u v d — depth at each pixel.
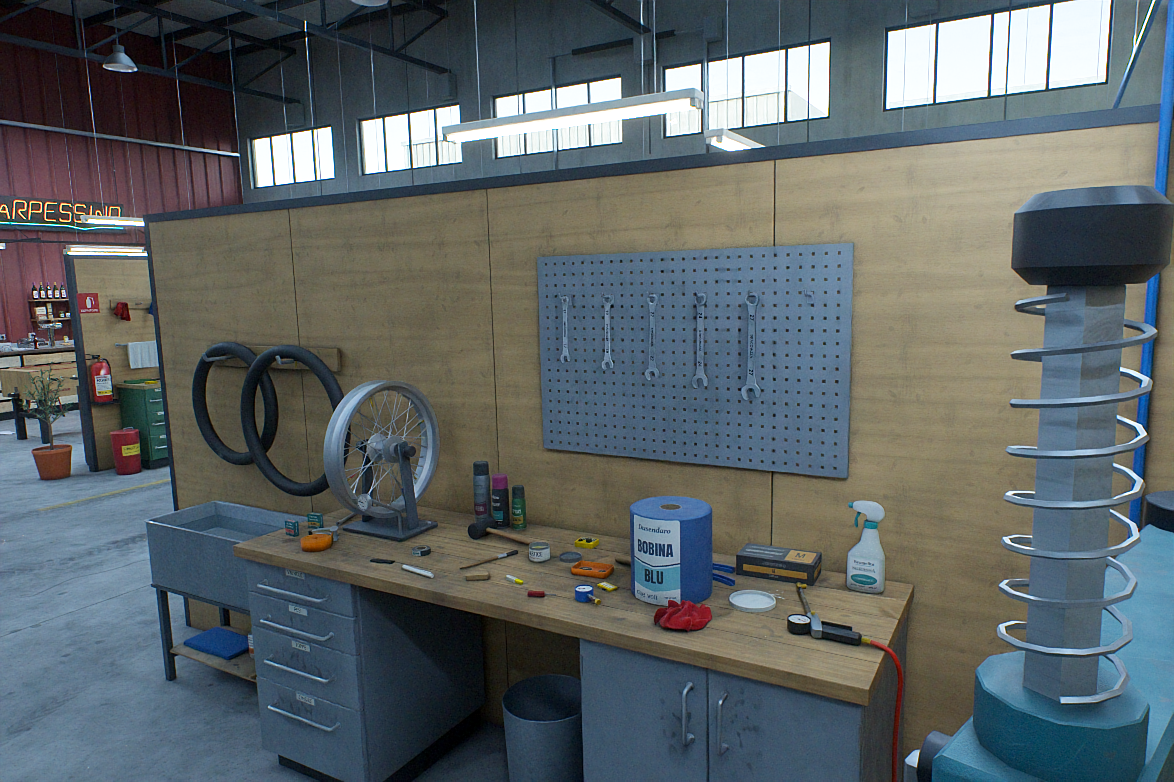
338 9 14.214
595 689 2.138
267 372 3.561
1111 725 0.342
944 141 2.132
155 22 14.659
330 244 3.348
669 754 2.048
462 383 3.093
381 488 3.399
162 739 3.209
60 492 7.268
